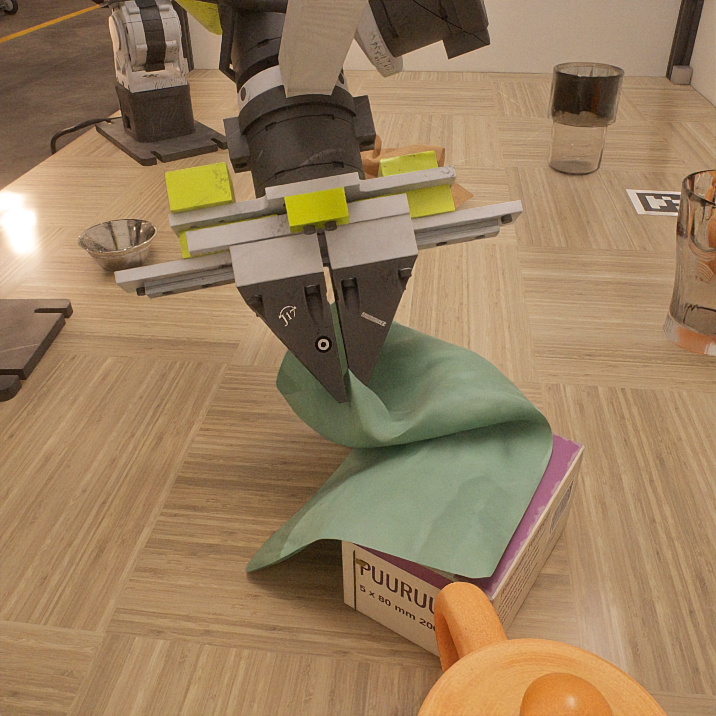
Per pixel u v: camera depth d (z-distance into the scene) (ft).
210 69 4.399
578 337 1.753
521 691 0.660
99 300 1.947
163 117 3.020
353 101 1.141
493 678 0.693
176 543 1.223
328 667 1.024
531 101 3.638
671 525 1.238
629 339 1.742
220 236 1.064
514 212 1.120
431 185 1.111
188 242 1.061
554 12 3.974
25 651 1.049
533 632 1.066
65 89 14.169
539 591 1.128
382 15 1.057
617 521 1.249
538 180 2.671
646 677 1.000
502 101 3.643
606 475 1.346
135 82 2.932
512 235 2.260
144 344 1.756
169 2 2.808
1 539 1.234
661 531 1.227
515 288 1.967
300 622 1.088
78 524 1.262
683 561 1.171
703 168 2.770
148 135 3.020
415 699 0.981
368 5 1.040
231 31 1.105
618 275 2.023
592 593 1.123
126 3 2.738
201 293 1.970
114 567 1.181
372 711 0.967
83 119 12.241
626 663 1.019
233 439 1.451
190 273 1.110
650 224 2.320
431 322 1.822
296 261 1.065
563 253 2.147
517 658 0.720
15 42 18.993
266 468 1.378
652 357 1.675
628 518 1.254
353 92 3.839
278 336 1.119
